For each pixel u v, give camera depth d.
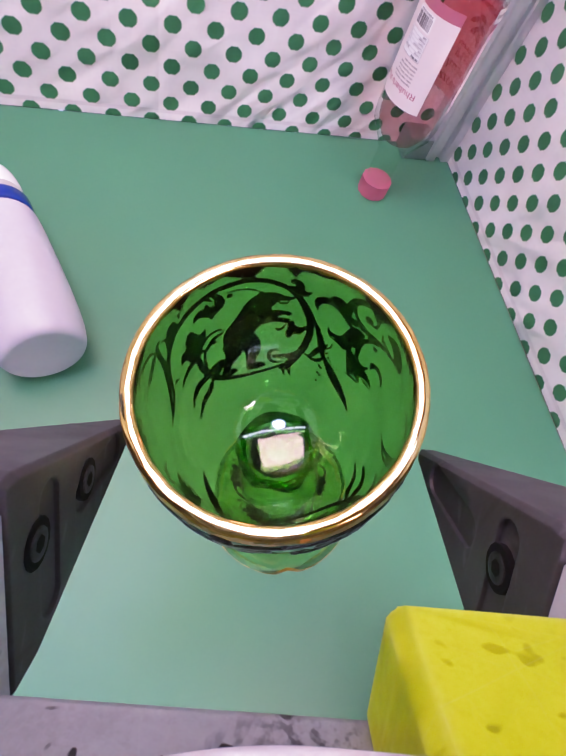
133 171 0.458
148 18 0.413
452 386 0.428
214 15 0.419
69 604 0.294
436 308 0.464
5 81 0.441
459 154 0.548
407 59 0.385
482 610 0.086
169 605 0.305
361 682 0.309
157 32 0.424
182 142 0.489
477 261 0.506
